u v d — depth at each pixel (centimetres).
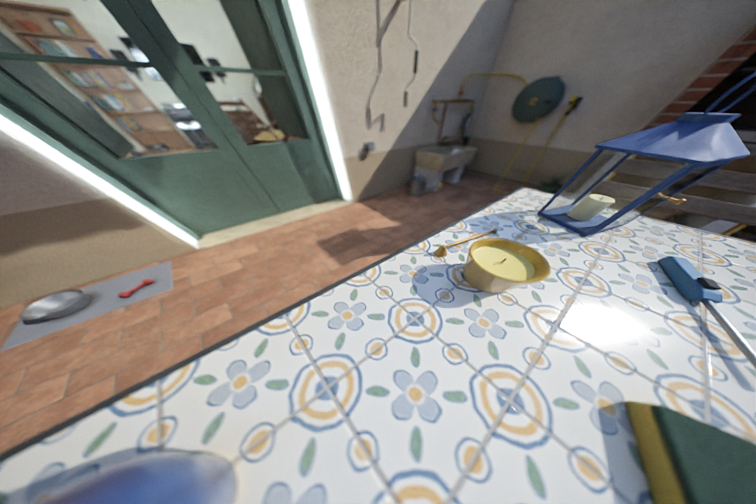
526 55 163.9
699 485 12.6
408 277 30.7
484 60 173.0
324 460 15.2
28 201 79.9
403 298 27.5
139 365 76.4
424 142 199.2
